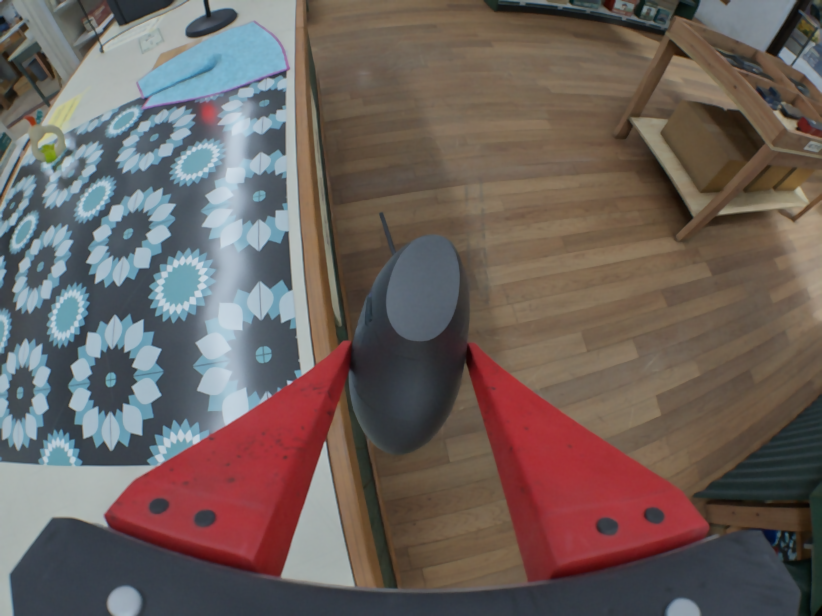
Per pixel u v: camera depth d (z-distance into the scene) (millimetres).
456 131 1677
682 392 1160
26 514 225
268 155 401
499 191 1524
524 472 72
